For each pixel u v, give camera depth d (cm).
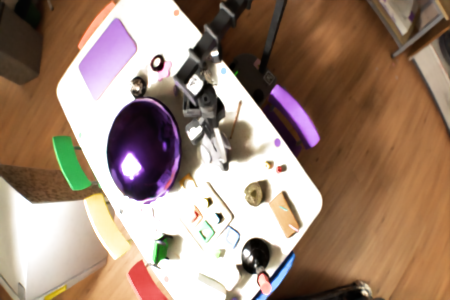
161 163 79.4
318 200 94.1
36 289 76.0
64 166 101.5
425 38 137.2
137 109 80.4
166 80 100.5
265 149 96.6
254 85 144.3
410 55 153.9
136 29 103.4
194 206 93.1
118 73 101.2
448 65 124.1
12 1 147.2
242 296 91.5
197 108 59.7
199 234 92.4
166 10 103.8
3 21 114.2
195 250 93.8
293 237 93.1
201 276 90.4
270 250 92.9
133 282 94.7
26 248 70.2
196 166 96.8
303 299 137.7
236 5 56.5
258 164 96.2
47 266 84.4
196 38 101.9
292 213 92.2
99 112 100.3
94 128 99.7
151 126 78.9
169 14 103.5
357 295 135.7
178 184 96.4
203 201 91.1
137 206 96.0
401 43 143.3
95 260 134.0
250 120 97.9
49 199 86.8
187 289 92.4
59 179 121.4
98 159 98.4
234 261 93.0
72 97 101.6
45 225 81.5
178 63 101.0
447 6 89.1
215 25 56.4
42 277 80.7
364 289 136.3
